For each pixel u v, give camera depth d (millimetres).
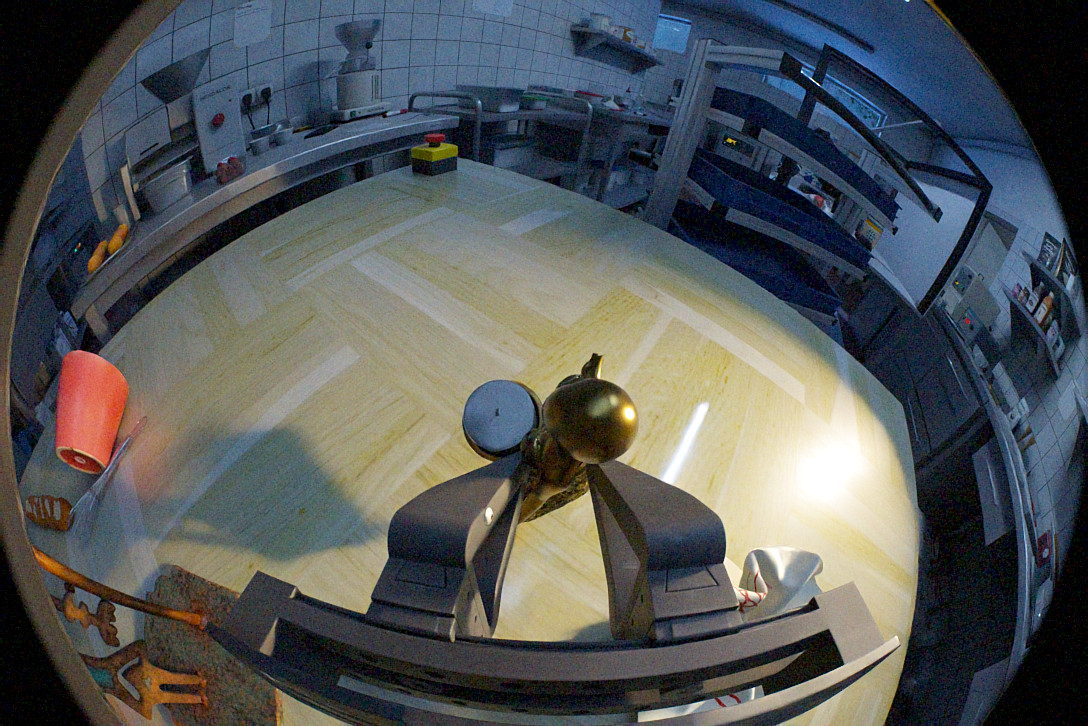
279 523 172
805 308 727
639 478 99
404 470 213
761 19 1588
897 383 1167
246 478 183
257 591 53
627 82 2183
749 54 279
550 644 54
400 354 273
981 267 870
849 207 625
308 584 154
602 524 110
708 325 361
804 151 409
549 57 1466
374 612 55
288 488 188
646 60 1960
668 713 118
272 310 287
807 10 821
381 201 465
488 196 503
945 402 705
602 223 488
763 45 2032
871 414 325
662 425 264
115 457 136
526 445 118
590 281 375
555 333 312
